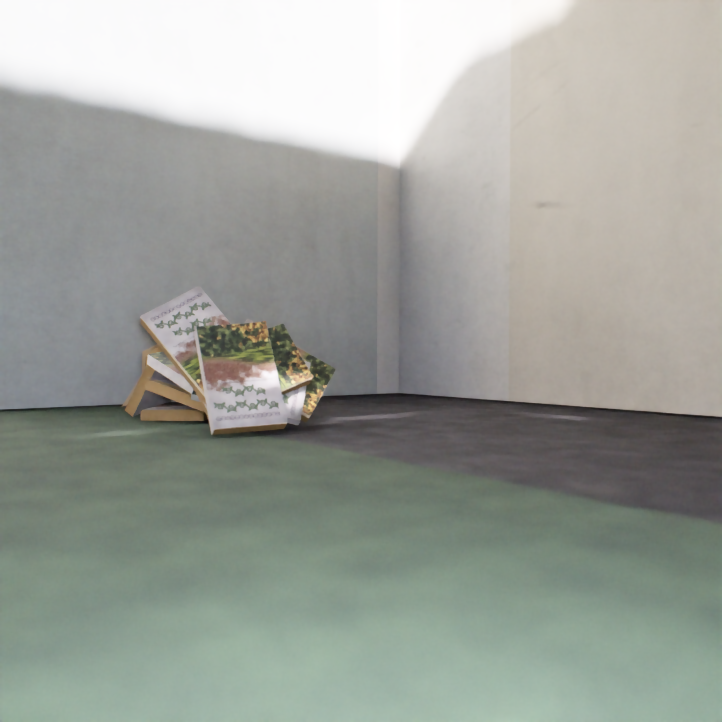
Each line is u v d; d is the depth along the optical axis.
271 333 1.125
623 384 1.450
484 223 1.755
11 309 1.418
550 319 1.596
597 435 1.027
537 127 1.621
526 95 1.646
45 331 1.457
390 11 1.985
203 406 1.060
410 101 1.975
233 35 1.699
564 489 0.620
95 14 1.506
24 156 1.428
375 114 1.959
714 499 0.579
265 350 1.060
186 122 1.632
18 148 1.421
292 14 1.796
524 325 1.656
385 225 1.987
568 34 1.551
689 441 0.960
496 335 1.726
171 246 1.615
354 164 1.919
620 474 0.697
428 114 1.916
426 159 1.924
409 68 1.977
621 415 1.359
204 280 1.664
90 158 1.505
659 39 1.381
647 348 1.406
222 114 1.685
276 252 1.779
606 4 1.474
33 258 1.441
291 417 1.101
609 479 0.669
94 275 1.514
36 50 1.438
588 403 1.517
